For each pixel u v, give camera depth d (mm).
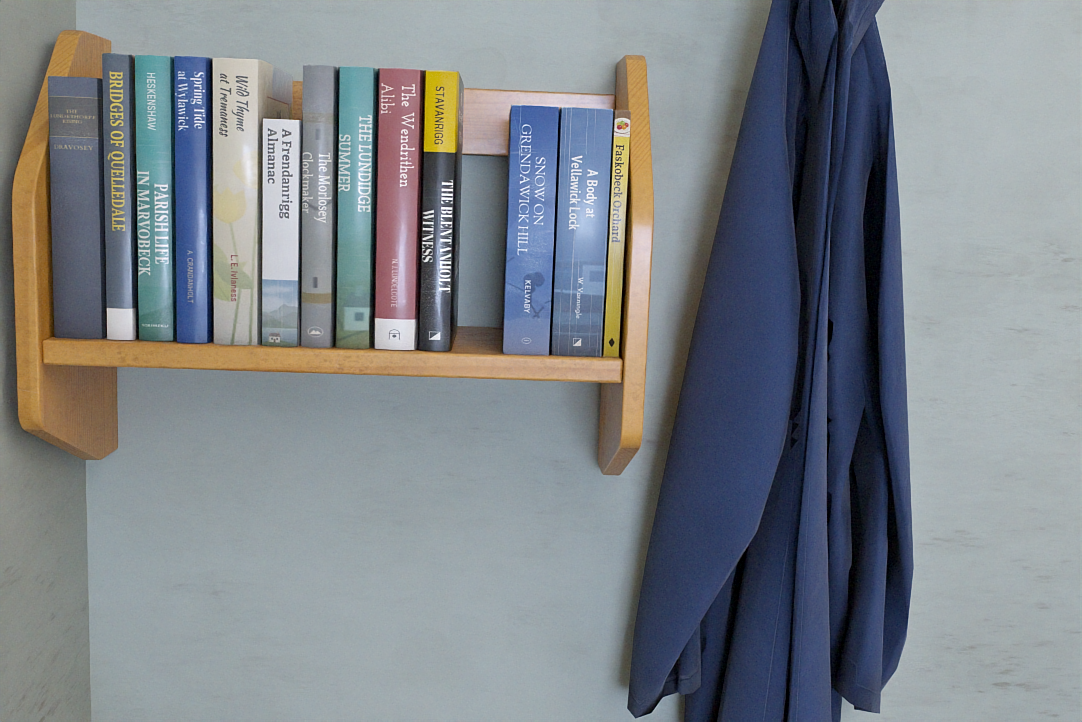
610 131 918
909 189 1109
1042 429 1150
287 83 1014
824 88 961
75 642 1110
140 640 1151
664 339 1123
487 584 1155
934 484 1155
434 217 921
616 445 970
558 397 1128
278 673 1161
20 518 970
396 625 1158
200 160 908
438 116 909
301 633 1156
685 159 1097
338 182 918
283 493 1133
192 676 1159
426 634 1160
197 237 917
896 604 1099
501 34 1073
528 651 1167
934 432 1147
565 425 1132
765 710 1026
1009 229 1118
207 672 1159
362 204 919
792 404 997
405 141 911
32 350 914
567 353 943
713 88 1087
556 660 1169
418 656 1164
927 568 1168
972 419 1146
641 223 916
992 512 1161
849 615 1114
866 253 1053
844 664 1055
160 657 1154
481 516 1144
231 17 1062
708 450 1010
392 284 928
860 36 989
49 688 1047
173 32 1063
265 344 932
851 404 1027
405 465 1133
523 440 1133
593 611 1163
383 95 907
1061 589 1177
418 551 1147
